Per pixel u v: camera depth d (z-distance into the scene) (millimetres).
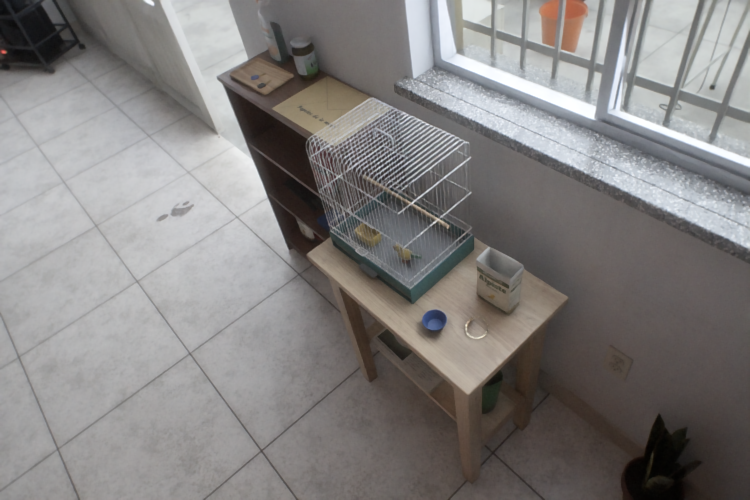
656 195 1024
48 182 3200
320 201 2158
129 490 1845
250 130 2044
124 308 2422
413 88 1406
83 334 2353
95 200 3009
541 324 1242
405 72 1454
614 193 1067
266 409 1977
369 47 1516
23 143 3557
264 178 2205
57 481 1905
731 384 1189
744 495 1377
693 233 977
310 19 1676
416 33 1367
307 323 2215
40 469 1946
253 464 1843
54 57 4234
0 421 2111
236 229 2672
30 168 3335
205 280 2466
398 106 1576
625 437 1643
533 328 1236
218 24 4407
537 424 1793
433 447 1791
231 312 2314
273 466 1828
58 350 2312
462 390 1160
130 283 2524
